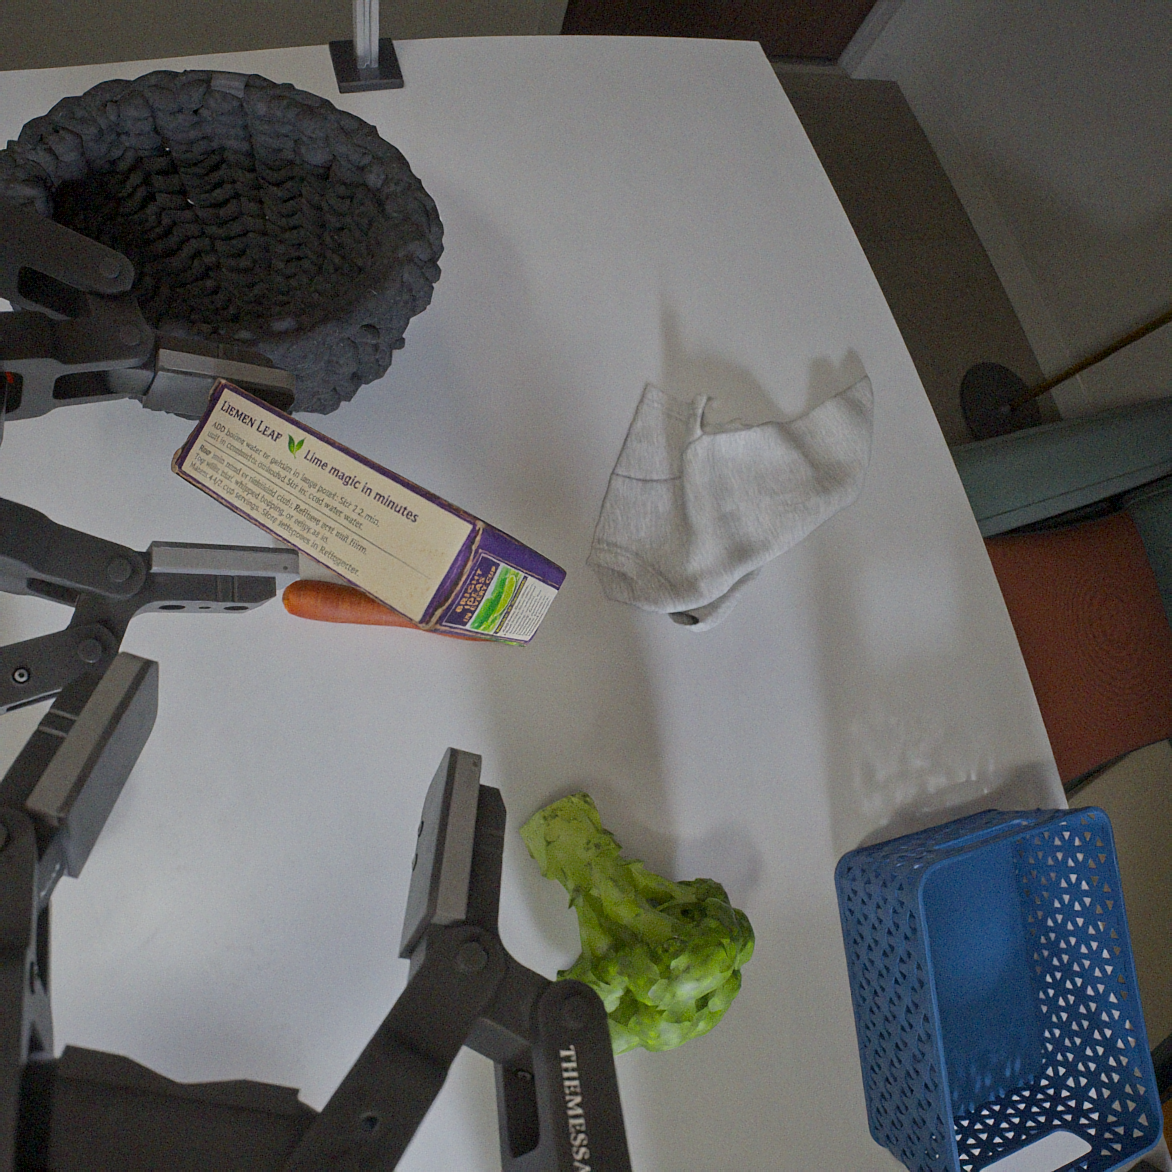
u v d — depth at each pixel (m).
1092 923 0.526
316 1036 0.449
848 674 0.607
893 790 0.596
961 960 0.573
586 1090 0.102
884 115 1.935
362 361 0.453
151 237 0.438
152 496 0.496
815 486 0.614
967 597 0.658
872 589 0.631
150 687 0.130
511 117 0.645
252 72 0.588
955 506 0.677
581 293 0.620
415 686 0.517
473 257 0.601
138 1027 0.421
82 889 0.431
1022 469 0.956
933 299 1.802
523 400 0.584
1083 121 1.538
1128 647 0.997
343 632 0.512
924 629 0.637
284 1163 0.081
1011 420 1.745
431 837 0.132
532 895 0.506
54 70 0.541
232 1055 0.432
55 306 0.168
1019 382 1.794
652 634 0.570
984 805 0.616
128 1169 0.074
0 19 1.112
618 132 0.673
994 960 0.581
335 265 0.484
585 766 0.535
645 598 0.558
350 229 0.446
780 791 0.570
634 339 0.623
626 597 0.558
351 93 0.608
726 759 0.564
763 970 0.535
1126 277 1.565
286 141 0.404
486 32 1.488
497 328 0.593
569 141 0.655
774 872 0.554
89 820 0.112
